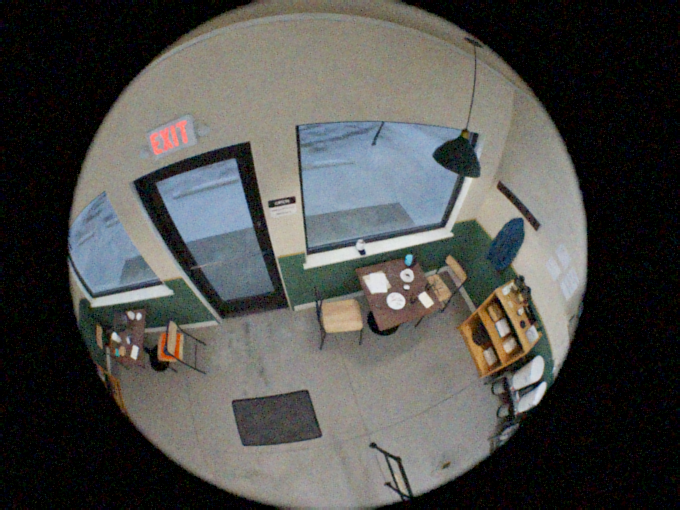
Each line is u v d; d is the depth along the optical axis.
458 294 2.824
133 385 1.684
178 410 1.681
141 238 1.336
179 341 1.902
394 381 2.113
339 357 2.331
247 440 1.602
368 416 1.859
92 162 0.653
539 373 1.099
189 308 2.165
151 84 0.599
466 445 1.356
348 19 0.641
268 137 1.166
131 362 1.365
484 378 1.959
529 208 1.478
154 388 1.787
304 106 1.078
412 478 1.191
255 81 0.885
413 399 1.946
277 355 2.332
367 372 2.204
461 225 2.364
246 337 2.458
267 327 2.561
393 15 0.498
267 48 0.746
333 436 1.713
